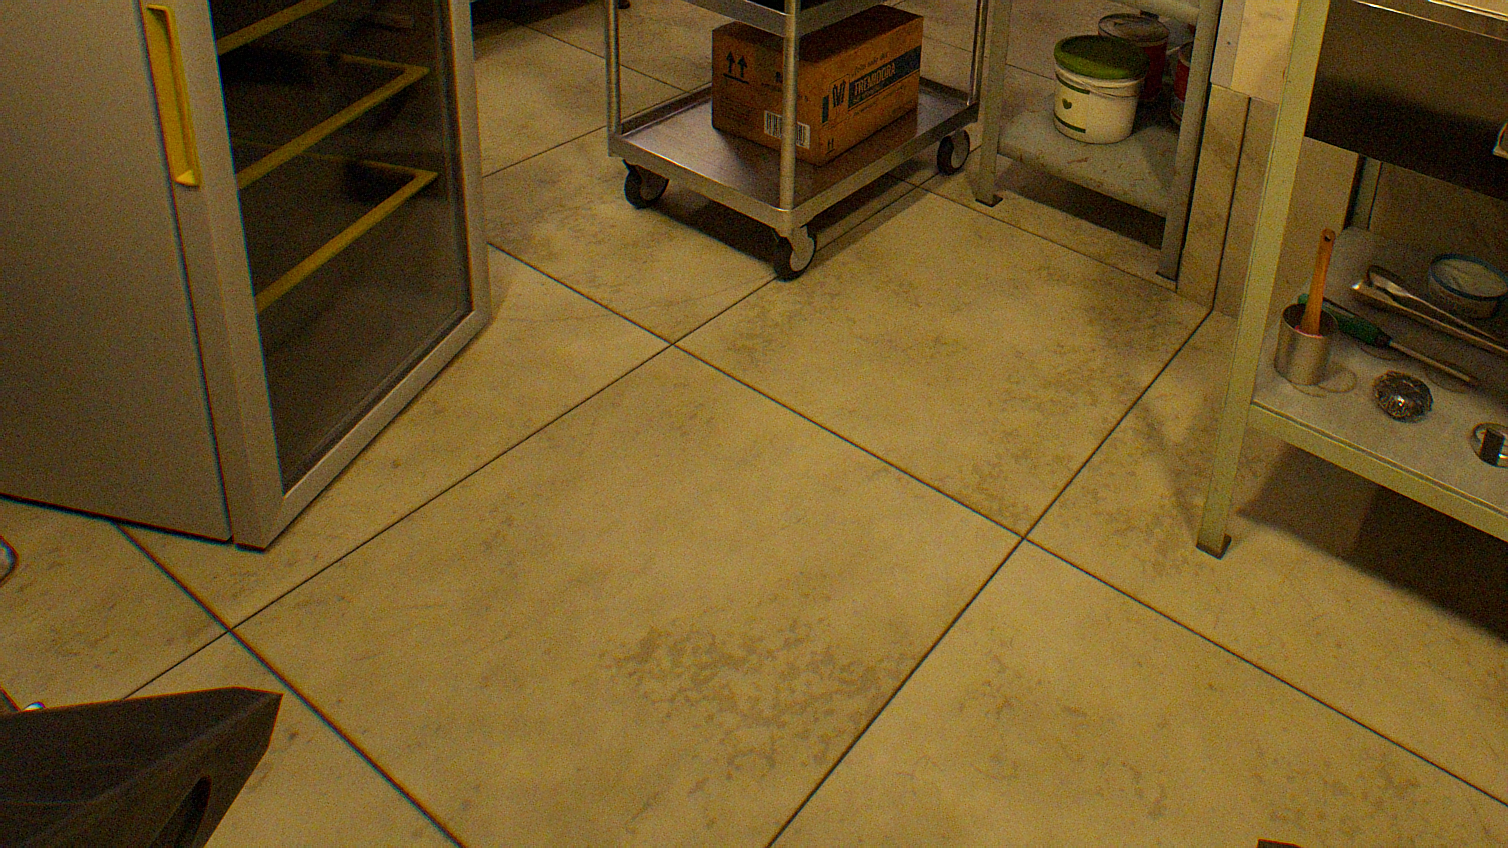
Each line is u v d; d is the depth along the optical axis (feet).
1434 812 4.177
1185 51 8.035
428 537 4.862
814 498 5.260
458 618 4.523
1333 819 4.117
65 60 4.015
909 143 7.320
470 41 5.575
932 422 5.793
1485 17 3.974
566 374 5.862
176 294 4.294
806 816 3.950
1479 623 4.973
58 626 4.334
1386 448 4.667
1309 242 6.475
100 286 4.338
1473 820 4.164
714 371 5.988
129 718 0.299
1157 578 5.028
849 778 4.086
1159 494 5.488
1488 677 4.726
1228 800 4.144
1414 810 4.177
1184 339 6.623
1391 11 4.138
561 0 10.362
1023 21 10.963
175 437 4.541
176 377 4.434
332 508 4.953
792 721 4.262
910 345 6.336
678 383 5.879
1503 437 4.574
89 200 4.208
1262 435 5.938
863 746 4.199
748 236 7.167
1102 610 4.846
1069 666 4.585
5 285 4.410
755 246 7.074
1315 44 4.317
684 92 8.913
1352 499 5.580
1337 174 6.285
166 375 4.438
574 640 4.483
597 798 3.940
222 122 4.139
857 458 5.516
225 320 4.300
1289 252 6.555
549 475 5.237
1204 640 4.758
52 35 3.988
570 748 4.090
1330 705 4.542
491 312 6.121
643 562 4.849
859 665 4.500
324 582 4.615
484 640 4.446
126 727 0.292
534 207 7.239
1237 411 4.908
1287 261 6.576
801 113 6.993
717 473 5.344
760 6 6.099
